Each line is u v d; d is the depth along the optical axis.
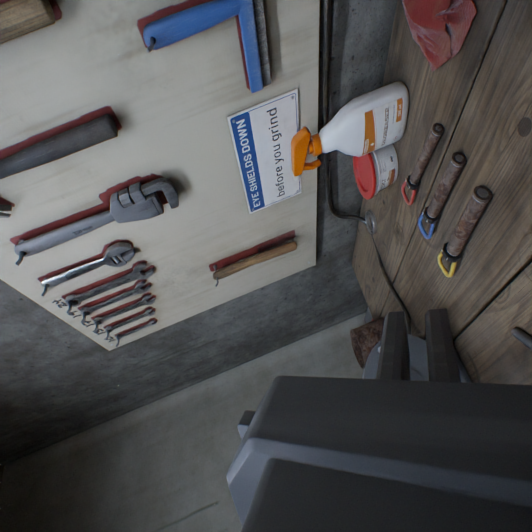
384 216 0.856
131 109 0.556
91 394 1.403
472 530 0.054
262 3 0.487
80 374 1.239
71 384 1.275
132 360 1.292
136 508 1.519
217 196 0.766
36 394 1.244
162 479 1.555
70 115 0.532
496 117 0.430
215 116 0.615
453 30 0.455
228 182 0.745
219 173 0.718
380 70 0.681
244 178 0.746
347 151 0.650
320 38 0.591
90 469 1.626
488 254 0.506
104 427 1.707
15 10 0.396
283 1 0.509
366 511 0.063
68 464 1.653
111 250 0.760
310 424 0.082
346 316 1.707
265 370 1.704
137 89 0.536
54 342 1.028
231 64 0.554
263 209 0.851
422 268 0.722
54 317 0.936
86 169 0.610
